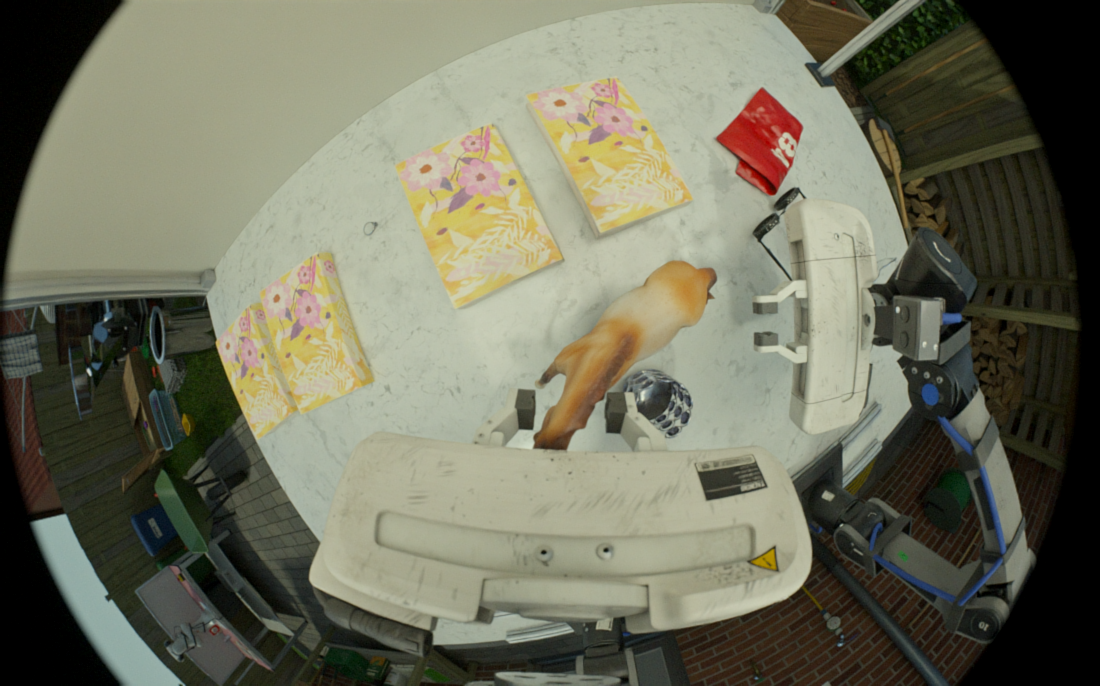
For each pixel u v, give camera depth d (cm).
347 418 39.1
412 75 31.2
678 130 32.3
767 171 29.4
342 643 161.3
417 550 8.7
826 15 40.6
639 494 10.3
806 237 17.0
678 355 35.9
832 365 17.6
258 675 99.9
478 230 31.7
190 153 15.9
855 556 19.9
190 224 24.8
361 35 19.8
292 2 9.7
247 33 9.3
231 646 88.1
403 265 36.1
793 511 8.1
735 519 8.9
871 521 20.8
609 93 29.4
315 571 7.9
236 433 133.8
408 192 30.7
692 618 5.6
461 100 33.0
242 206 32.1
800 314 20.4
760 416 36.3
